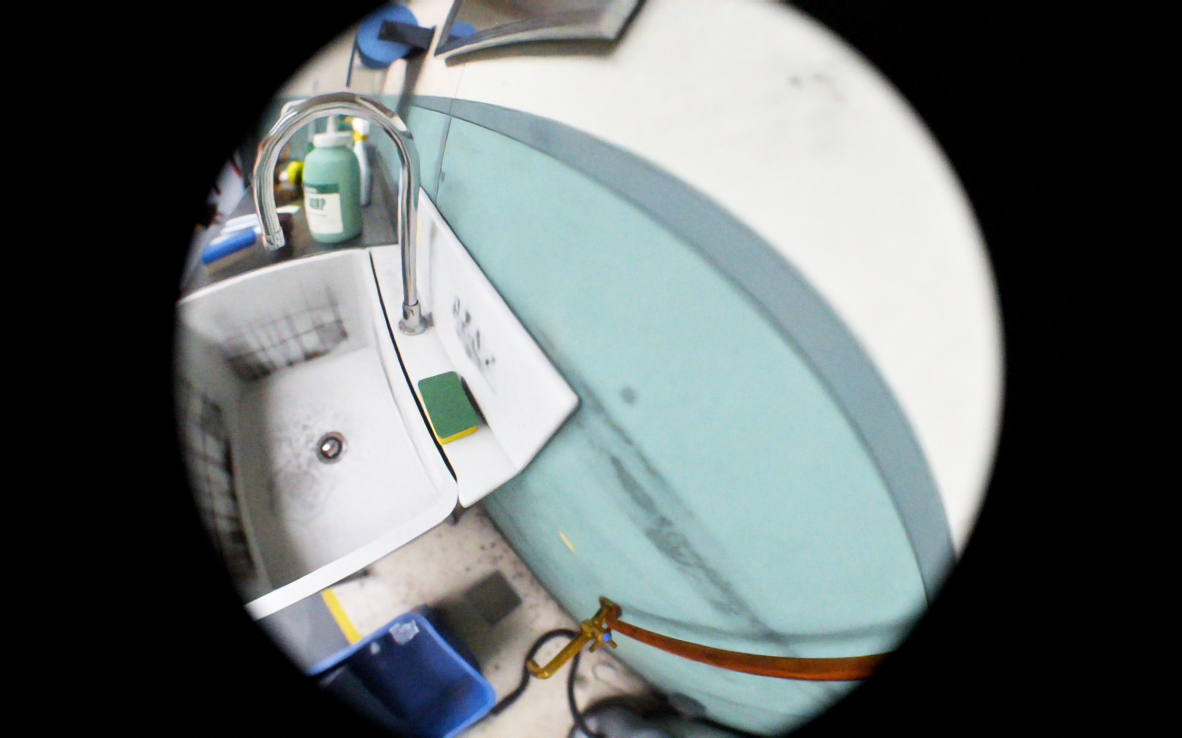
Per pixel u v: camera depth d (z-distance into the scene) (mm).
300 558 228
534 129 134
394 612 507
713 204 89
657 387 145
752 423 110
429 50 194
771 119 57
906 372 54
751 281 91
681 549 175
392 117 127
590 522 267
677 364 131
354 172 305
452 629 566
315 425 399
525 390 215
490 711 369
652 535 196
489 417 314
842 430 78
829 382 78
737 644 161
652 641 208
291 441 342
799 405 91
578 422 212
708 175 86
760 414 106
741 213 84
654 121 89
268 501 241
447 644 365
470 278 225
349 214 358
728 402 117
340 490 362
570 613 720
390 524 384
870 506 70
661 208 105
